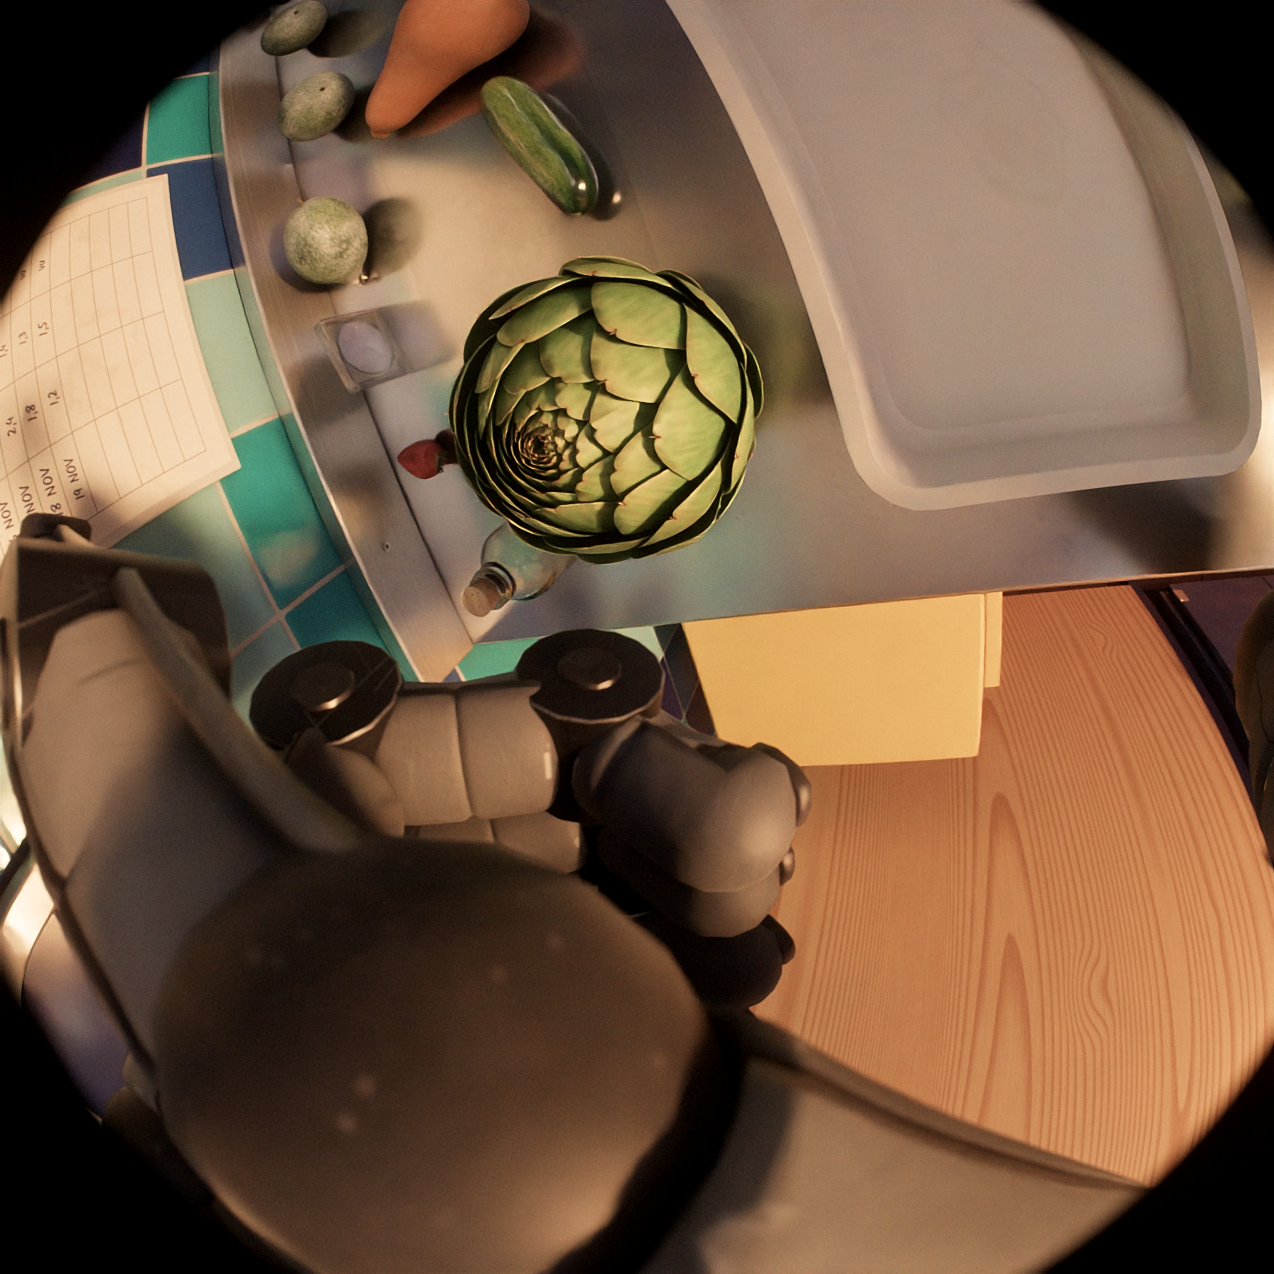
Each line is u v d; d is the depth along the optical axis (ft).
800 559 0.955
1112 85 0.263
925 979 1.701
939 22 0.342
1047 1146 0.904
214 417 0.734
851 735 2.282
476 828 0.192
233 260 0.697
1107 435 0.610
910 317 0.670
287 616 0.918
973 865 2.038
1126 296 0.505
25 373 0.332
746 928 0.181
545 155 0.595
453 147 0.678
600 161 0.659
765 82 0.509
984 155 0.477
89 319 0.433
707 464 0.548
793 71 0.488
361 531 1.027
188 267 0.615
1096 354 0.581
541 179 0.625
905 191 0.560
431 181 0.725
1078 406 0.638
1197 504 0.619
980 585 0.865
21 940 0.242
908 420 0.758
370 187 0.746
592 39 0.514
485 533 1.133
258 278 0.730
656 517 0.567
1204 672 2.218
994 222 0.537
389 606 1.090
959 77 0.404
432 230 0.785
